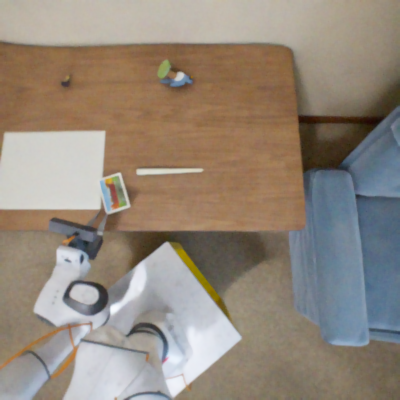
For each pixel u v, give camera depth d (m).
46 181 0.982
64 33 1.046
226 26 1.017
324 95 1.493
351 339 0.998
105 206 0.947
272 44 1.110
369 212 1.226
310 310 1.216
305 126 1.813
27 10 0.968
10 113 1.034
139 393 0.500
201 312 0.893
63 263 0.726
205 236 1.677
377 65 1.241
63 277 0.705
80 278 0.732
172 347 0.791
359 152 1.109
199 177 0.984
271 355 1.549
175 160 0.997
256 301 1.607
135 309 0.895
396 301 1.153
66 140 1.011
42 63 1.074
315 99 1.537
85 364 0.512
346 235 1.043
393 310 1.147
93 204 0.966
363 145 1.072
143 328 0.744
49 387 1.524
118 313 0.892
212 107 1.035
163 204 0.966
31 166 0.993
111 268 1.643
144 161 0.996
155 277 0.914
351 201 1.079
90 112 1.033
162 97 1.043
